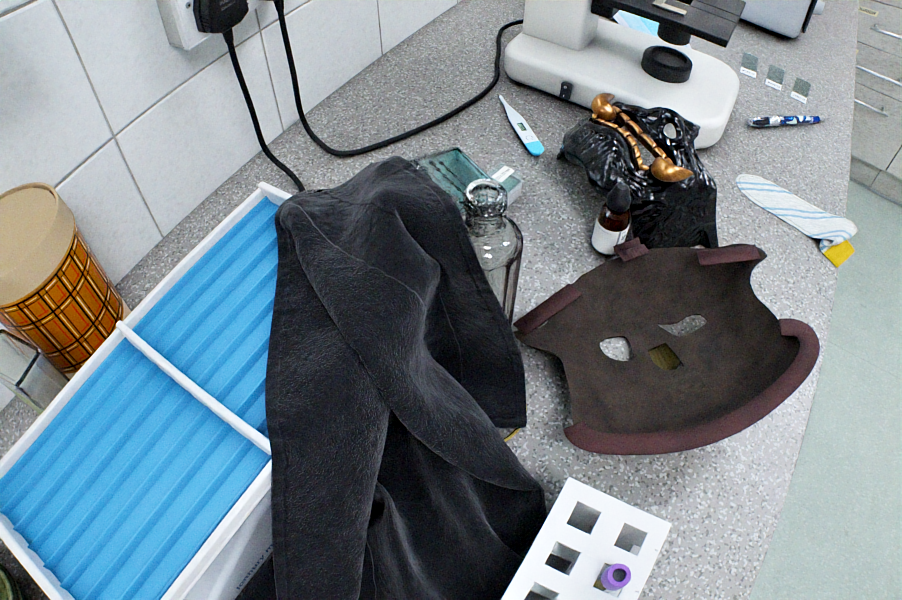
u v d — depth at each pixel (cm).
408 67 75.3
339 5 65.1
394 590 35.8
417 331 39.0
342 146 65.3
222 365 37.3
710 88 64.8
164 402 35.5
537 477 42.5
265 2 50.9
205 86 53.7
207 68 52.8
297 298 39.6
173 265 55.2
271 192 45.2
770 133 67.8
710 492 41.0
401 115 68.6
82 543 29.2
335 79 71.7
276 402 34.2
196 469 32.6
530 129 65.3
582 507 35.4
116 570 28.3
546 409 45.8
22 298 33.6
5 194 36.9
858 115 172.3
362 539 35.5
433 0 81.7
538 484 39.8
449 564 38.2
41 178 40.9
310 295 39.7
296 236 40.8
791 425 43.9
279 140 66.4
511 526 39.6
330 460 34.0
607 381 46.0
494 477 39.6
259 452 33.6
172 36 45.7
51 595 25.9
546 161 63.3
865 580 111.1
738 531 38.8
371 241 39.3
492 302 41.4
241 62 56.4
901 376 144.5
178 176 56.1
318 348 36.8
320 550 33.8
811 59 81.4
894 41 148.4
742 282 45.7
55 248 34.8
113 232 51.1
